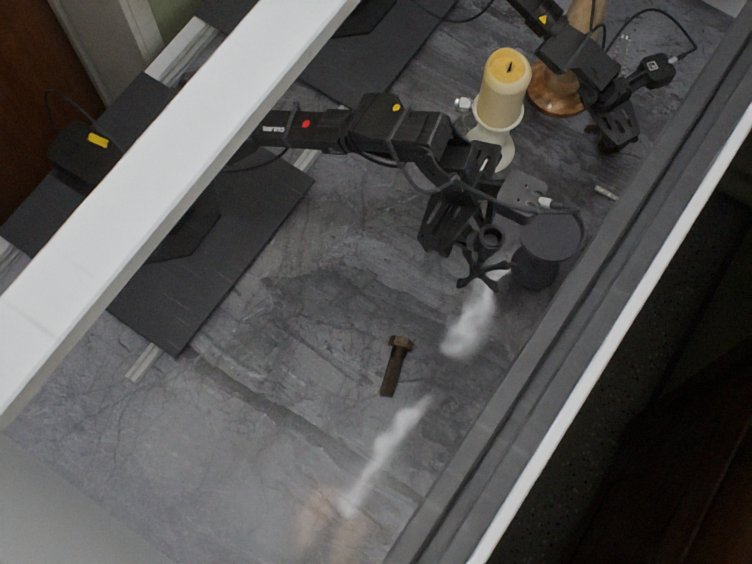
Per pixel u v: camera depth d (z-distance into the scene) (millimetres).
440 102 1578
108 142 1455
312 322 1438
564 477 2191
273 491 1347
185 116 420
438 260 1476
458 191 977
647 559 1341
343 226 1495
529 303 1452
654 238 418
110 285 394
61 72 1741
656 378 2277
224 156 422
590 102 1385
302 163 1516
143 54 1590
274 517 1334
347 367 1413
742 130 438
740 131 438
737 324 1763
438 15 1608
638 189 427
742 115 442
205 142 415
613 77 1319
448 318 1442
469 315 1444
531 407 397
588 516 2071
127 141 1517
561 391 393
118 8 1471
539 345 400
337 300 1451
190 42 1592
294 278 1463
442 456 1367
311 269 1469
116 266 394
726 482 1203
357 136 981
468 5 1648
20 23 1566
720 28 1635
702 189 427
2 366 378
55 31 1660
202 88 425
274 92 431
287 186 1490
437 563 368
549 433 387
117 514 1334
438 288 1459
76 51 1734
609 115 1419
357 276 1465
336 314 1443
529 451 384
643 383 2273
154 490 1346
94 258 395
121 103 1541
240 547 1319
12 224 1463
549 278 1451
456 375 1410
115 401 1391
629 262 414
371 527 1330
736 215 2434
